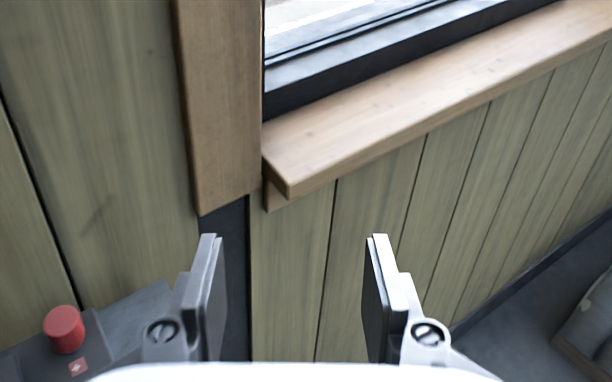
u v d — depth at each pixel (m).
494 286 1.473
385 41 0.695
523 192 1.174
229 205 0.606
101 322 0.461
